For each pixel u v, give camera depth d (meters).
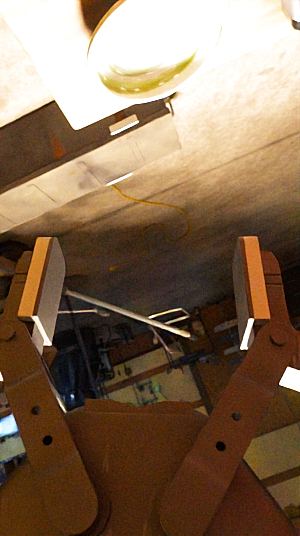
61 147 1.534
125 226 2.970
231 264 5.458
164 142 1.618
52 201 1.724
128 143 1.536
